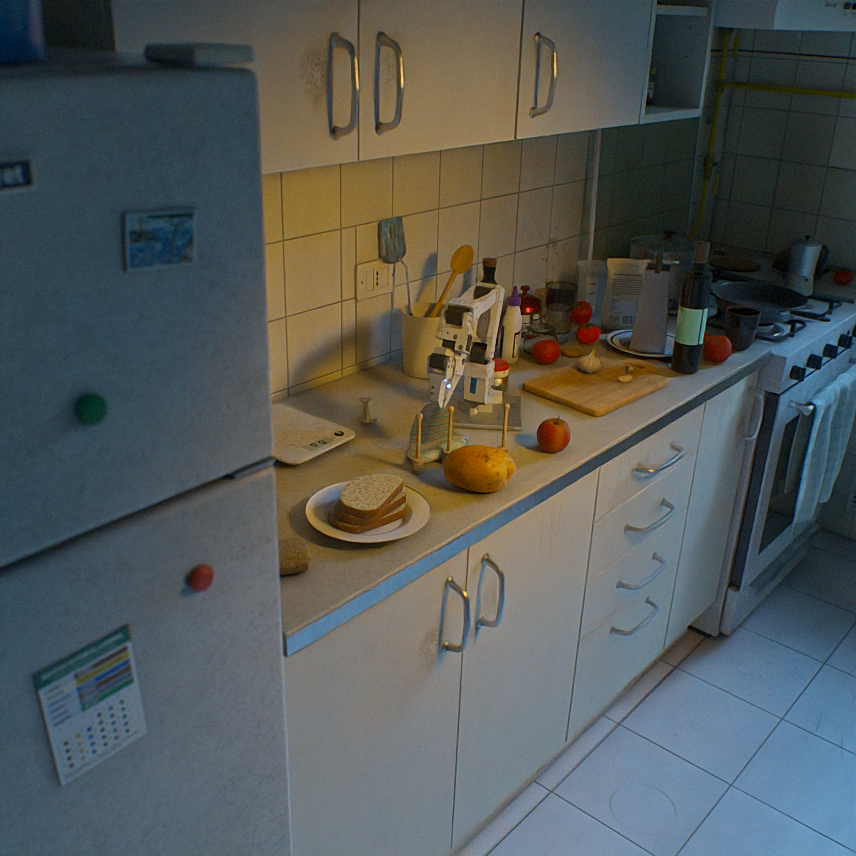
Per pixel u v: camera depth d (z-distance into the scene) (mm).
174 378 902
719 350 2127
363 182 1889
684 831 2038
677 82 2196
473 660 1629
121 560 919
